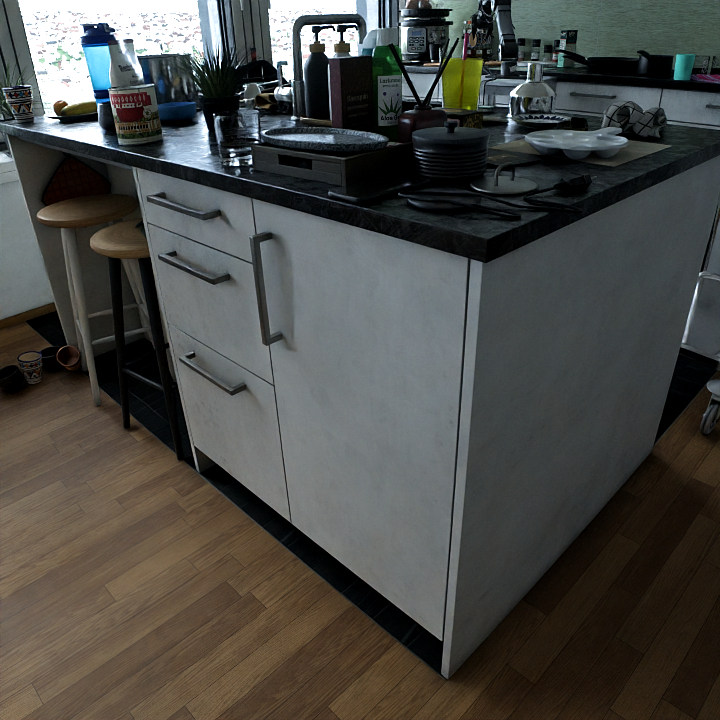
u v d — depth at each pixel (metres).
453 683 1.143
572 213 0.805
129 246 1.509
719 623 1.226
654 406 1.562
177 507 1.593
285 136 1.035
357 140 0.981
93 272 2.212
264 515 1.560
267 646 1.226
